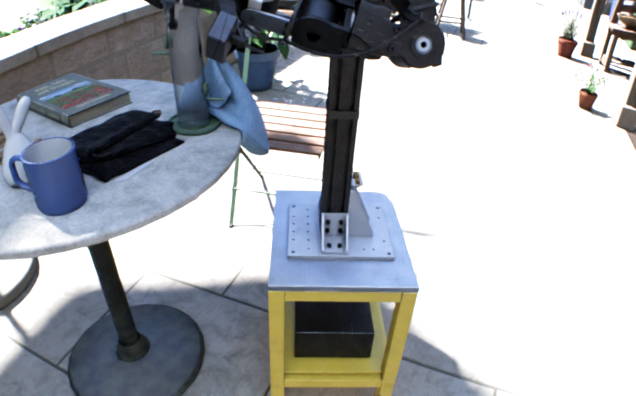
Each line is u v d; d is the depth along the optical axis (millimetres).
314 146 1447
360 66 791
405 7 572
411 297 931
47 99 962
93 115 946
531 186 2164
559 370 1297
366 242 1011
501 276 1636
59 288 1497
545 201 2059
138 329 1325
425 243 1775
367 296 930
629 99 2752
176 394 1187
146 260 1633
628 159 2483
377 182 2137
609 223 1935
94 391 1161
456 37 4493
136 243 1708
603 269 1679
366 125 2663
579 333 1416
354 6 552
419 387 1251
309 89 3112
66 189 645
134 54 2466
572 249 1776
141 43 2495
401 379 1271
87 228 642
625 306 1513
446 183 2153
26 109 680
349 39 564
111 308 1130
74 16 2217
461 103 3011
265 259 1659
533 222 1920
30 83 1867
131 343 1220
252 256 1674
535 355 1346
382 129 2626
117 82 1126
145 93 1069
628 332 1410
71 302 1450
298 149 1426
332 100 828
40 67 1894
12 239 614
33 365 1236
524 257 1725
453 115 2837
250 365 1289
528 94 3236
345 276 932
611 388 1230
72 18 2178
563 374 1284
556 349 1364
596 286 1600
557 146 2547
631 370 1281
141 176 762
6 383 1172
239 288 1534
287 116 1632
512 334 1414
